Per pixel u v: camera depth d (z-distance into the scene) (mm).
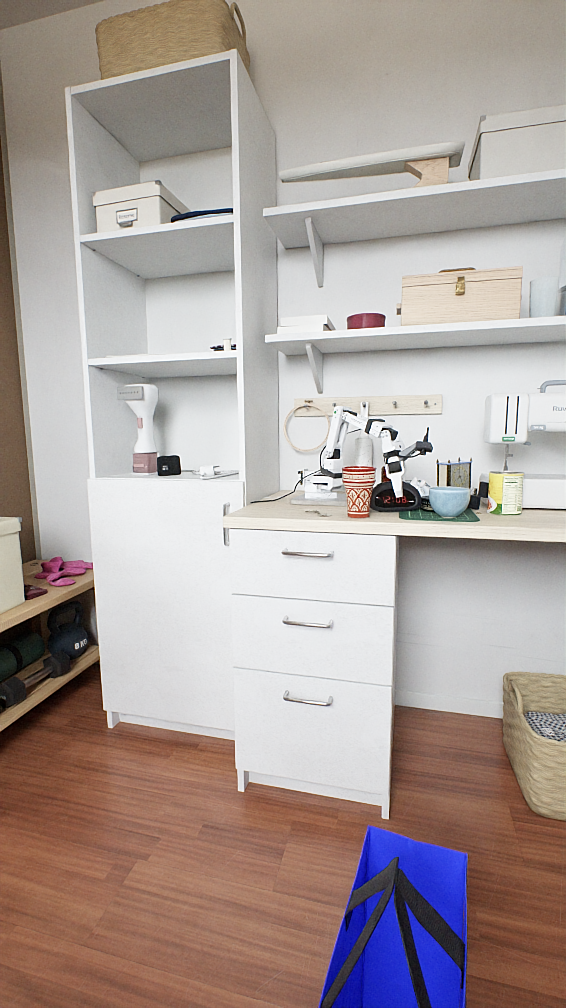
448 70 1373
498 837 1125
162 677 1460
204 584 1377
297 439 1644
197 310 1642
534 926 919
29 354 1869
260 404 1432
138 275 1626
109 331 1487
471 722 1574
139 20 1256
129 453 1614
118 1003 800
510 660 1569
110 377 1499
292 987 822
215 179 1562
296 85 1482
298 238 1478
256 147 1329
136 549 1418
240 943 895
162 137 1483
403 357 1518
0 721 1384
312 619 1136
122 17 1263
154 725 1566
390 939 677
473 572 1559
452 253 1440
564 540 960
